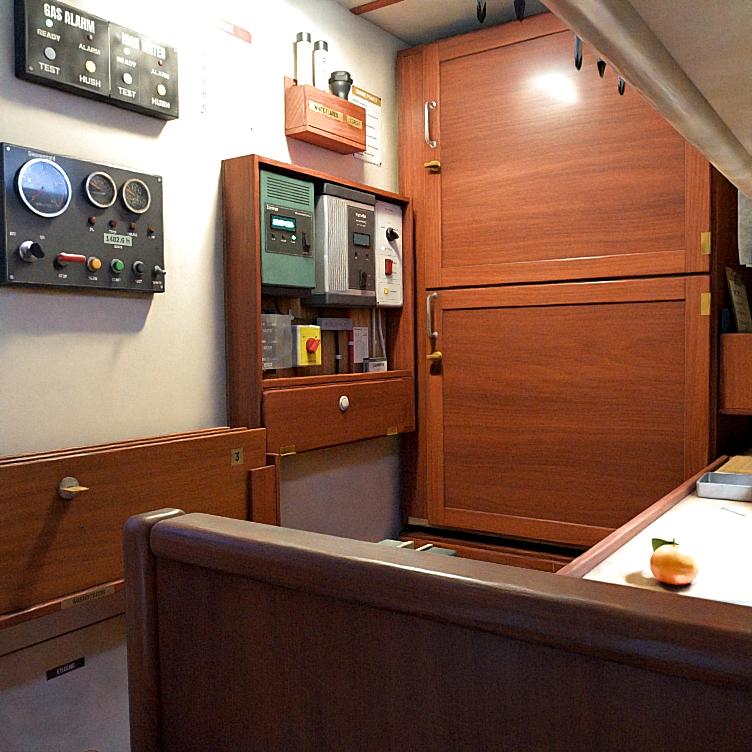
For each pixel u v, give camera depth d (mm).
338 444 1681
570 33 1700
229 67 1510
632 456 1665
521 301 1793
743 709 233
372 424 1767
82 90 1208
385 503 2001
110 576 1144
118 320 1306
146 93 1308
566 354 1741
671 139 1587
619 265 1658
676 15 346
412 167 1968
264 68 1596
